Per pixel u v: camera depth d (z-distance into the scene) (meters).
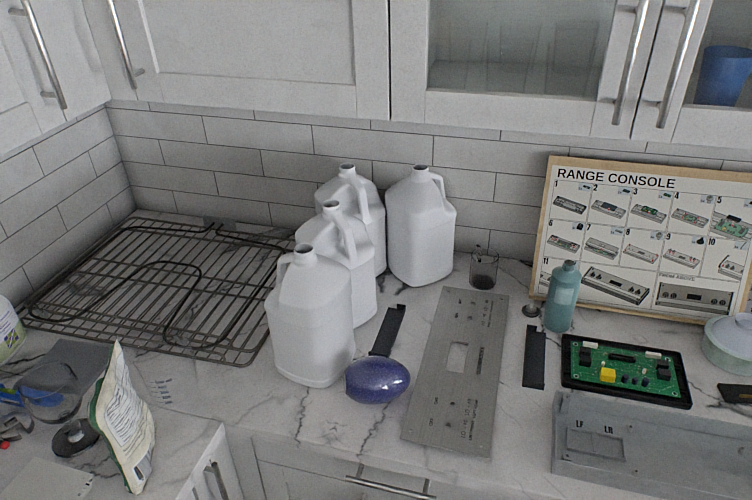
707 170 1.127
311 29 0.893
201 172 1.529
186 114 1.436
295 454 1.098
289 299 0.957
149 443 0.925
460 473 0.919
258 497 1.240
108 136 1.518
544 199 1.221
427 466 0.931
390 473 1.045
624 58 0.785
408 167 1.346
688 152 1.149
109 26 0.980
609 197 1.185
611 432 0.973
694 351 1.133
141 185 1.616
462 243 1.427
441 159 1.310
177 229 1.488
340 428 0.999
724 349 1.061
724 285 1.162
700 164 1.156
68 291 1.350
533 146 1.232
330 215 1.093
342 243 1.127
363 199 1.228
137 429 0.878
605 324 1.205
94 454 0.967
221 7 0.913
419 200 1.205
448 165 1.314
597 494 0.882
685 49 0.723
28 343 1.203
